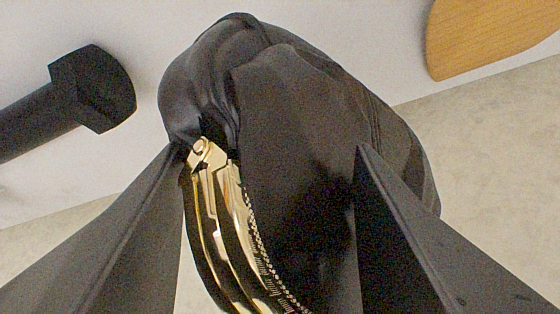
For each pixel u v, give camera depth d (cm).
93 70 14.8
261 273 7.4
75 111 14.3
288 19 15.9
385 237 7.4
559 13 16.6
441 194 20.0
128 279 6.3
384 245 7.4
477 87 22.5
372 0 15.7
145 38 15.7
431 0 16.0
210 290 8.0
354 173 9.7
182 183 8.4
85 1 14.2
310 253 8.6
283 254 8.2
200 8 15.0
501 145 20.3
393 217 6.9
